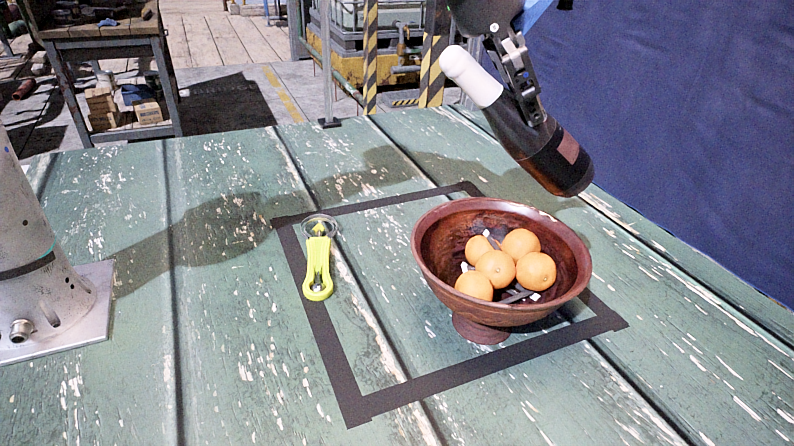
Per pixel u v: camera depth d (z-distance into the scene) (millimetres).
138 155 1183
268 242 905
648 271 880
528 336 732
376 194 1073
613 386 661
